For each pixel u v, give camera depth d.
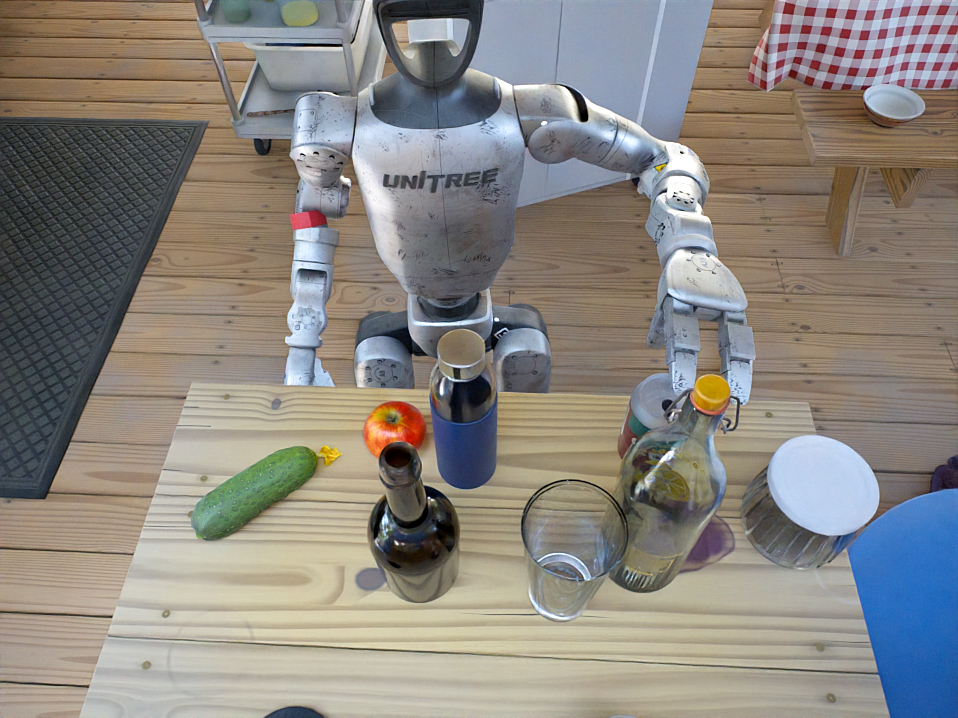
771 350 2.018
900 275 2.174
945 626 0.895
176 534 0.767
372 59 2.617
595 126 0.871
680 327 0.698
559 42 1.852
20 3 3.178
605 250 2.252
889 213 2.331
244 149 2.566
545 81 1.931
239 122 2.354
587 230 2.305
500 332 1.181
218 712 0.665
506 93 0.855
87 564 1.686
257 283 2.193
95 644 1.581
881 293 2.133
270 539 0.762
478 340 0.639
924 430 1.862
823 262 2.209
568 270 2.206
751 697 0.666
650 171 0.942
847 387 1.943
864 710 0.659
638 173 0.951
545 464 0.809
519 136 0.849
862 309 2.100
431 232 0.924
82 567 1.682
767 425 0.835
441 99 0.823
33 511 1.766
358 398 0.864
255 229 2.329
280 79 2.465
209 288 2.184
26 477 1.814
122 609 0.722
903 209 2.340
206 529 0.731
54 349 2.049
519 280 2.184
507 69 1.862
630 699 0.667
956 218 2.313
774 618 0.708
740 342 0.704
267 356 2.036
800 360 1.997
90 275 2.214
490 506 0.781
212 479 0.804
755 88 2.735
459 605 0.719
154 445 1.872
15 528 1.741
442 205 0.883
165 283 2.198
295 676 0.683
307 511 0.780
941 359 1.992
